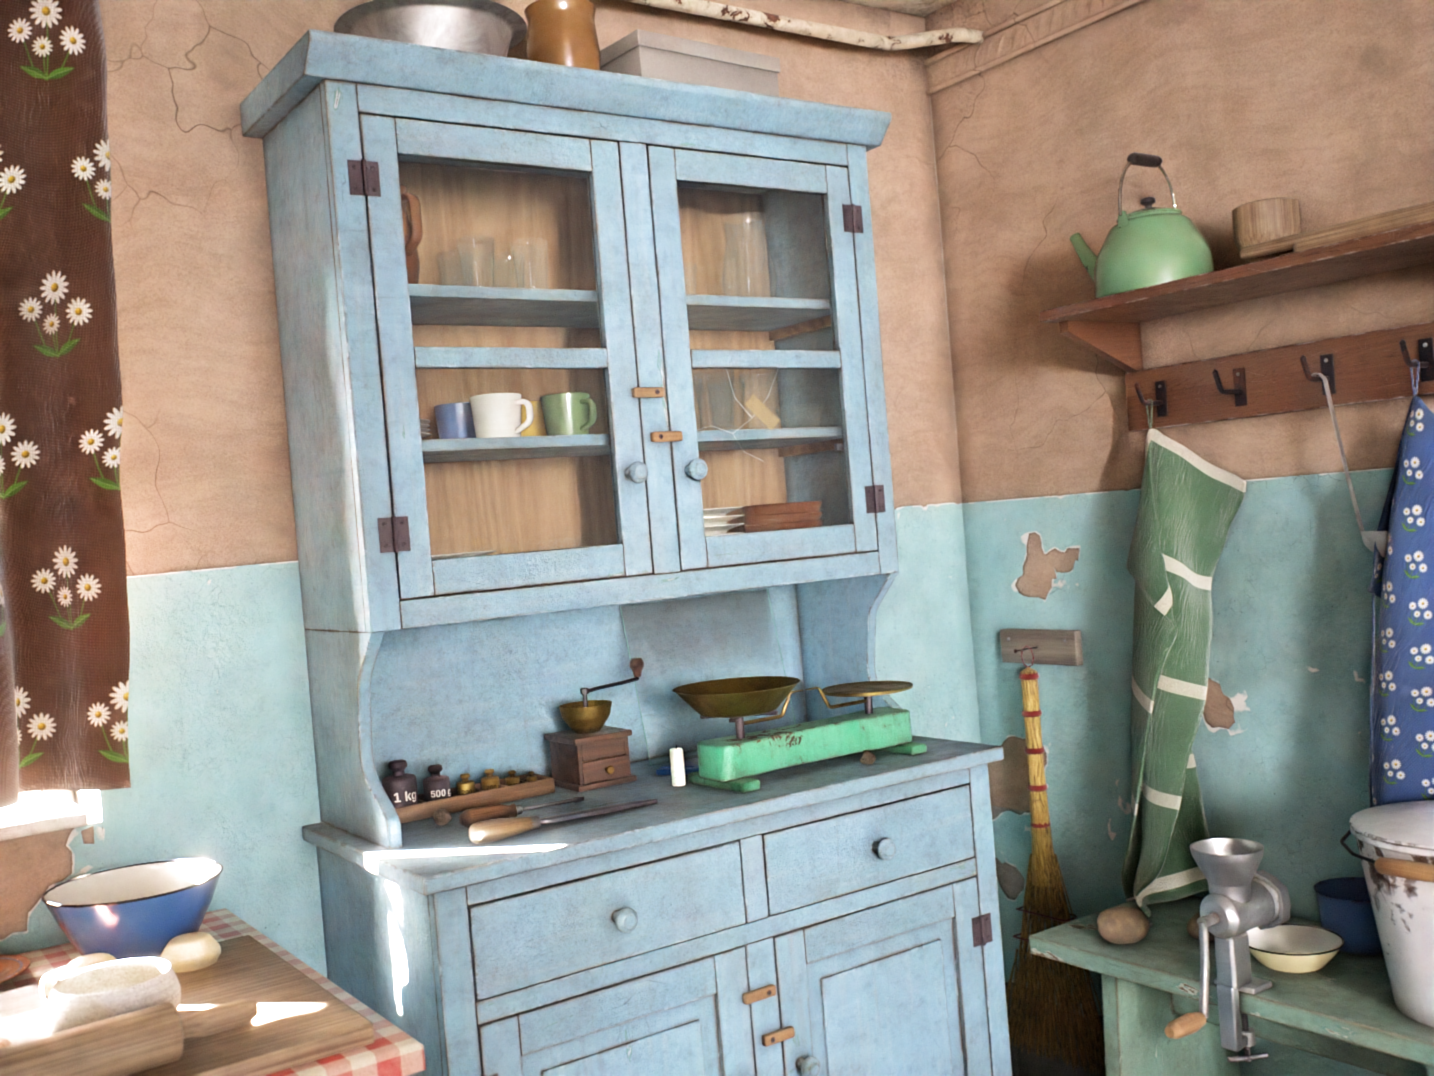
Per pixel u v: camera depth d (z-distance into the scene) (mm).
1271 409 2272
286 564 2081
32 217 1863
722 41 2594
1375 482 2156
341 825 2015
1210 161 2357
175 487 1997
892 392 2810
